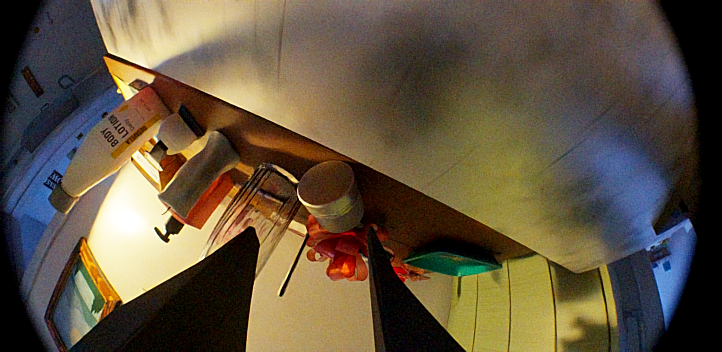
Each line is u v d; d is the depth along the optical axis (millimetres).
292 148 152
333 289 395
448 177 76
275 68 61
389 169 86
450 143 62
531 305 192
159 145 139
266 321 296
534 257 250
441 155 68
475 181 71
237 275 53
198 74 73
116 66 137
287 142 148
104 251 170
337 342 308
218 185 249
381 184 150
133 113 128
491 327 250
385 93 57
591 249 64
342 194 114
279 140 149
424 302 423
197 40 54
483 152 59
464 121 53
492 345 212
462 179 73
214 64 65
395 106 59
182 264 292
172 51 62
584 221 52
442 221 164
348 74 55
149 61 72
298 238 454
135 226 270
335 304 372
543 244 87
